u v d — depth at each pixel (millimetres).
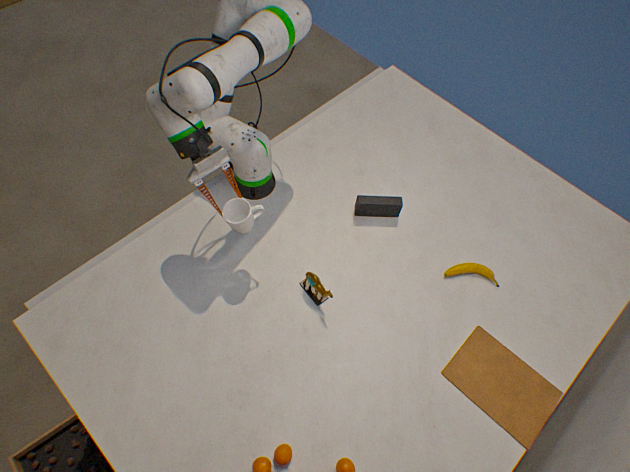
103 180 2595
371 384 1272
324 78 3144
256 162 1416
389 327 1362
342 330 1349
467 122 1828
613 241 1567
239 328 1335
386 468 1166
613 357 1571
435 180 1664
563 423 1508
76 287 1374
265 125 2886
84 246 2372
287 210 1560
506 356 1331
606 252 1542
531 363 1329
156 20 3367
